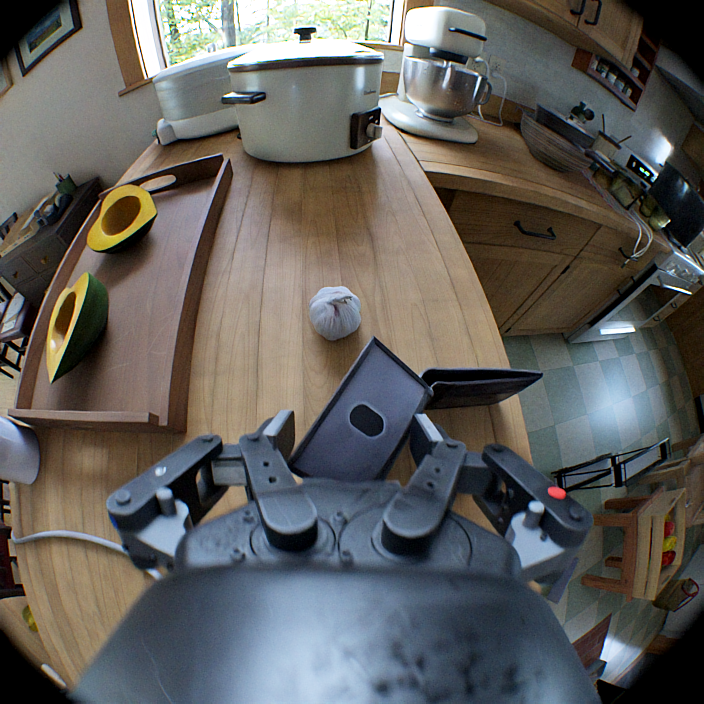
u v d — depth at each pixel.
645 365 1.285
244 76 0.258
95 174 0.715
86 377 0.231
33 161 0.463
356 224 0.344
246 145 0.395
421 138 0.505
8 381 1.051
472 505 0.202
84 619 0.100
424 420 0.133
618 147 0.556
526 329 1.173
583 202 0.468
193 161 0.356
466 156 0.479
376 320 0.280
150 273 0.296
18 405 0.179
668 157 0.504
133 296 0.280
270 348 0.263
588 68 0.327
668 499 0.456
